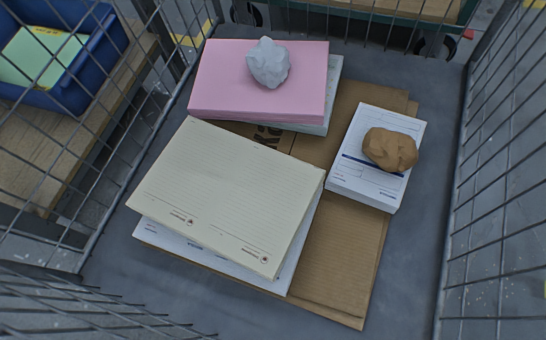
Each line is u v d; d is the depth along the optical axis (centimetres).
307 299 58.2
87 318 80.4
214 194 59.6
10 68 84.6
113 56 83.4
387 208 62.2
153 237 61.1
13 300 83.7
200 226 57.2
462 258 79.4
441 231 62.8
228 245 55.4
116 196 68.4
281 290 55.3
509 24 109.2
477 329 72.9
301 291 58.8
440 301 55.3
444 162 68.7
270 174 60.4
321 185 62.8
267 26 117.8
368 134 61.2
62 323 80.4
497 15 65.3
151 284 62.9
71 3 83.1
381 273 60.5
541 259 77.9
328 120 69.4
